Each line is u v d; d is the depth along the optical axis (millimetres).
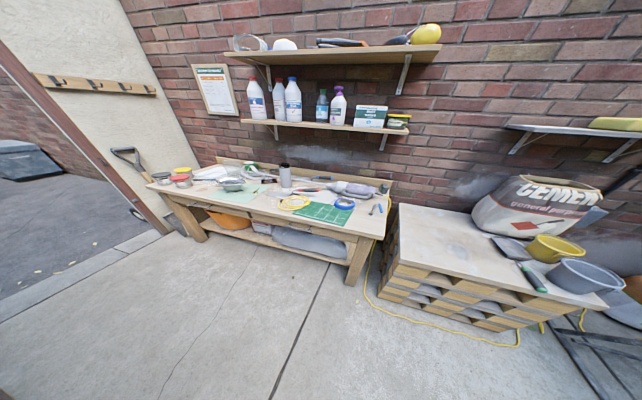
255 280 1220
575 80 685
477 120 851
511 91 758
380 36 766
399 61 772
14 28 752
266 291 1151
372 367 834
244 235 1387
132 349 856
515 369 850
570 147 818
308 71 929
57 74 876
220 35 943
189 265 1308
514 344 942
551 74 693
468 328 1002
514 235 907
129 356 832
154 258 1352
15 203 1949
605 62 640
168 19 966
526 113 787
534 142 841
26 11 766
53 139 2206
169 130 1388
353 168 1220
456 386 787
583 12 588
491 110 815
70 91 924
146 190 1363
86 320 957
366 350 892
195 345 880
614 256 1078
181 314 1005
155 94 1229
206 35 961
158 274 1228
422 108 886
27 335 887
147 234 1590
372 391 763
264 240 1346
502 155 914
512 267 763
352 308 1077
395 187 1223
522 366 861
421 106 882
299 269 1319
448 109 858
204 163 1652
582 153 815
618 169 815
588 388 800
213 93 1154
